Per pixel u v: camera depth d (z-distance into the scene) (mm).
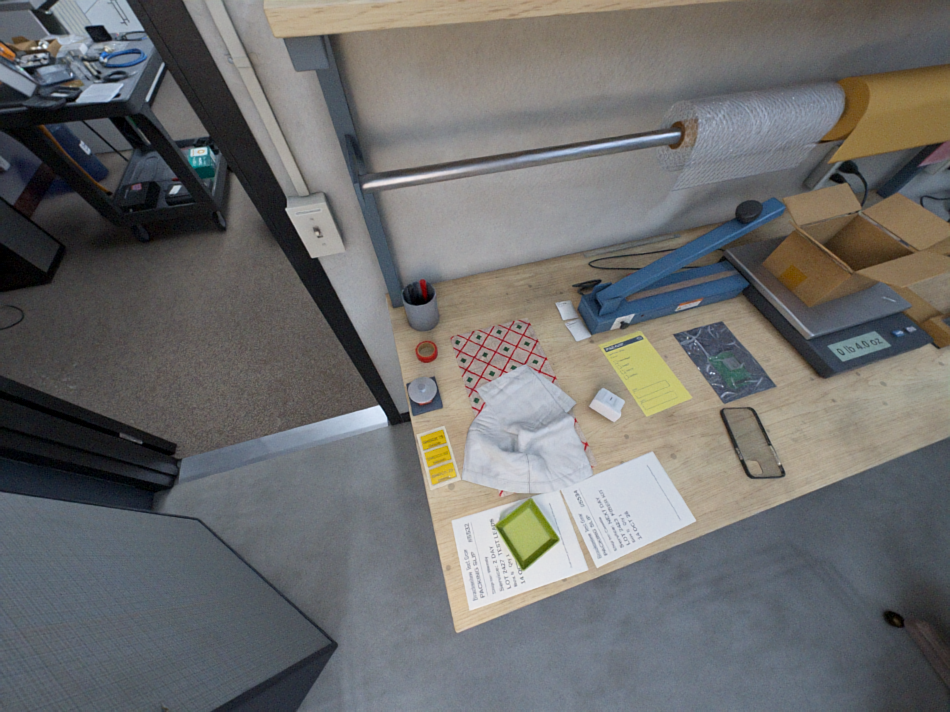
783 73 736
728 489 664
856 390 784
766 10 621
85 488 1205
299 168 604
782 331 850
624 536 618
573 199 847
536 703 1146
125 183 2312
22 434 1004
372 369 1194
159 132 1829
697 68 671
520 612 1275
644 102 696
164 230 2376
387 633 1236
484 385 772
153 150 2574
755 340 855
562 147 537
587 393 769
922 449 1633
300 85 512
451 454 690
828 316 813
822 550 1400
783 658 1218
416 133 615
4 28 2232
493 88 592
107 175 2712
